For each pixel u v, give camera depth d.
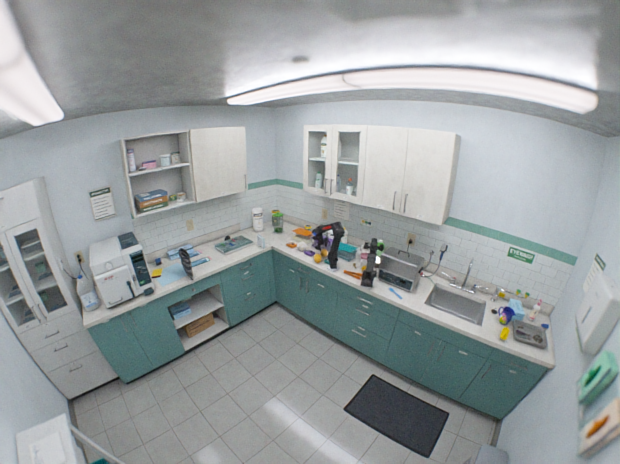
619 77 0.204
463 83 0.806
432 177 1.572
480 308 1.704
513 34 0.353
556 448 0.456
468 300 1.770
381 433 1.480
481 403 1.400
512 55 0.472
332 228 1.971
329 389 1.913
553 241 1.268
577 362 0.696
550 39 0.283
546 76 0.497
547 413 0.728
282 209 3.272
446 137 1.411
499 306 1.568
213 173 2.149
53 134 1.129
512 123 1.271
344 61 0.924
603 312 0.535
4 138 0.764
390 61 0.855
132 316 1.591
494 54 0.518
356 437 1.468
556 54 0.330
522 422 0.945
